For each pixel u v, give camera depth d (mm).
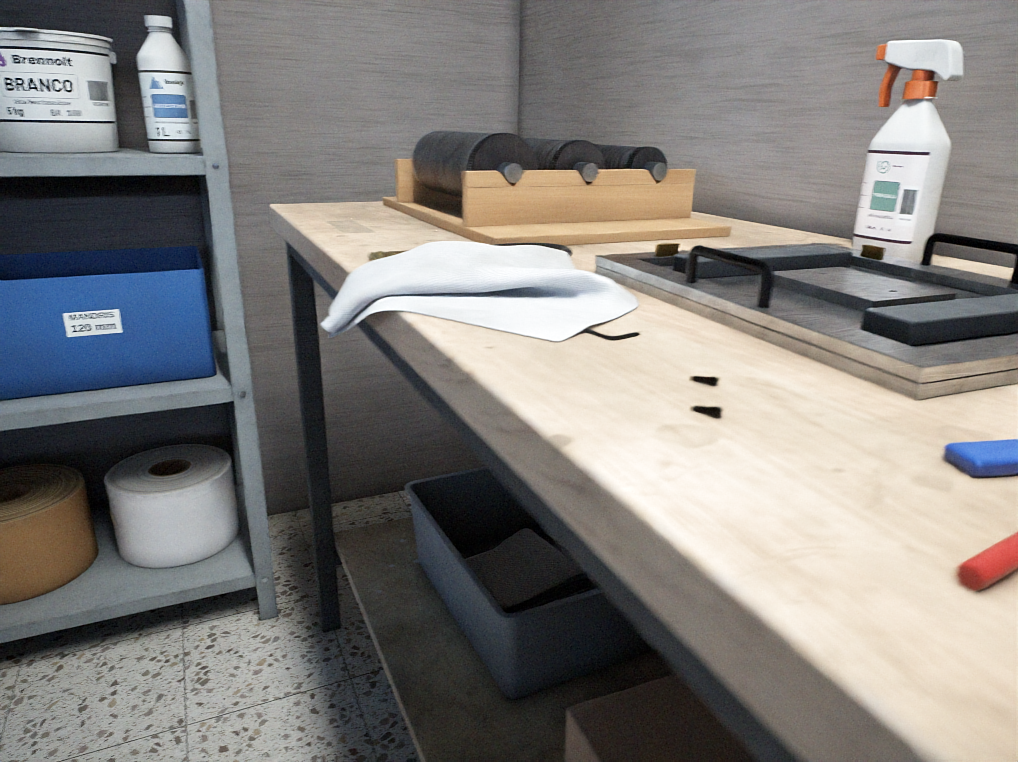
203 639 1538
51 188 1573
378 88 1785
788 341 494
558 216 994
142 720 1328
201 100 1236
